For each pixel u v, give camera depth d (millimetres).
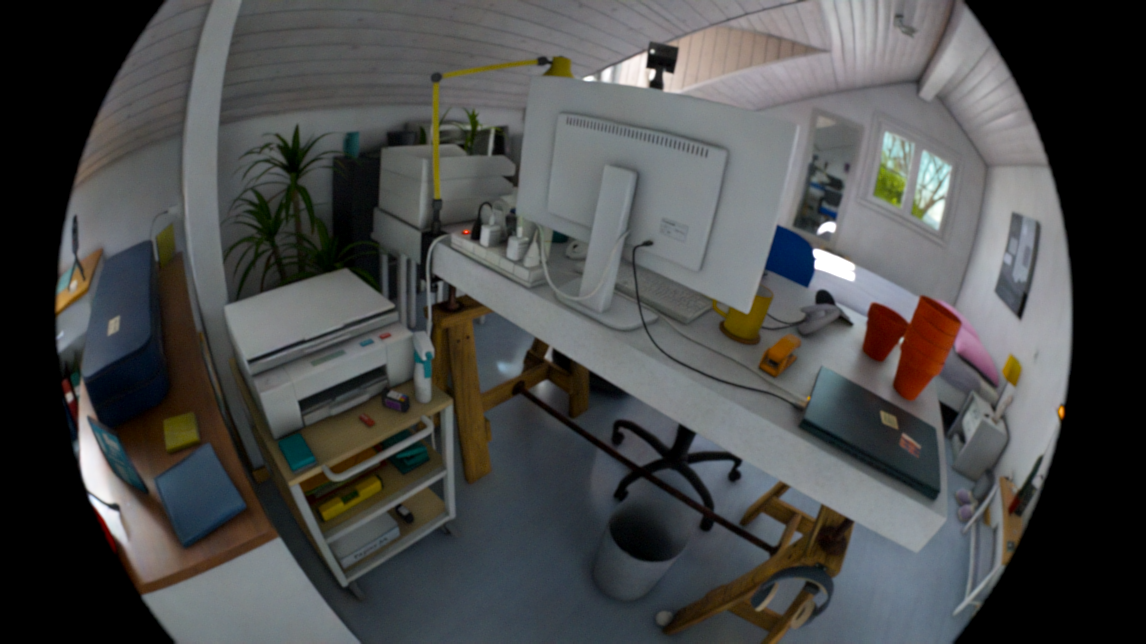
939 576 933
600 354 769
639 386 729
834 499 524
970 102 1904
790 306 1024
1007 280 1826
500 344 2240
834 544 613
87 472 215
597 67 2463
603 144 712
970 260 3057
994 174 2282
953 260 3270
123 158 871
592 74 2564
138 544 229
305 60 1295
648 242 701
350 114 1976
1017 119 1009
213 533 351
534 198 877
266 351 718
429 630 881
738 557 1235
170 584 233
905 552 1142
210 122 657
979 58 1065
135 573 170
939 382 1953
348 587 895
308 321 838
